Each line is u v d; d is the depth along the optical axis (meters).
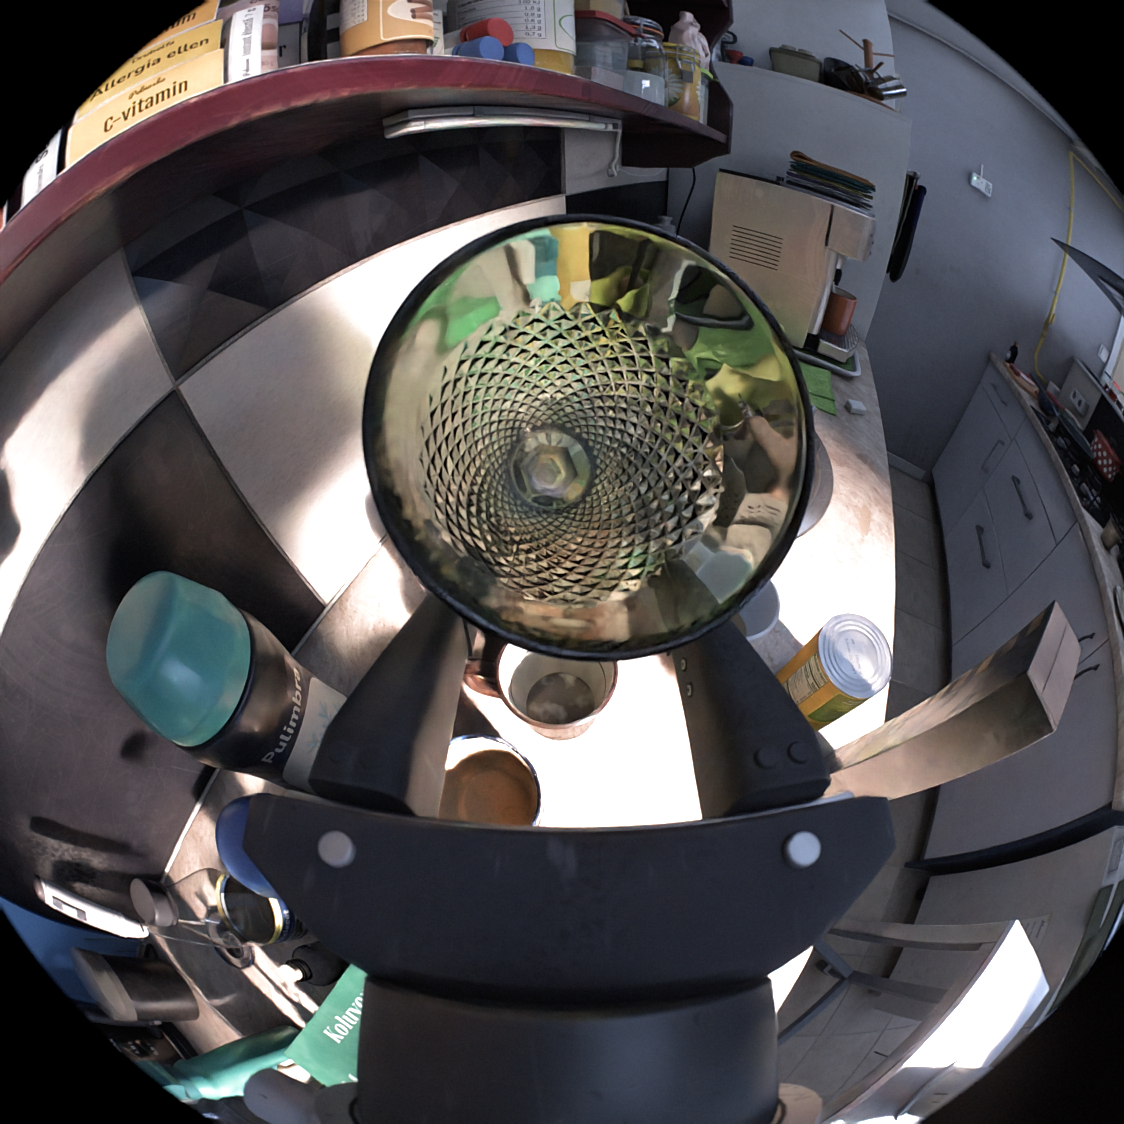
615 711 0.374
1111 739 0.238
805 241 0.571
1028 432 0.866
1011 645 0.136
